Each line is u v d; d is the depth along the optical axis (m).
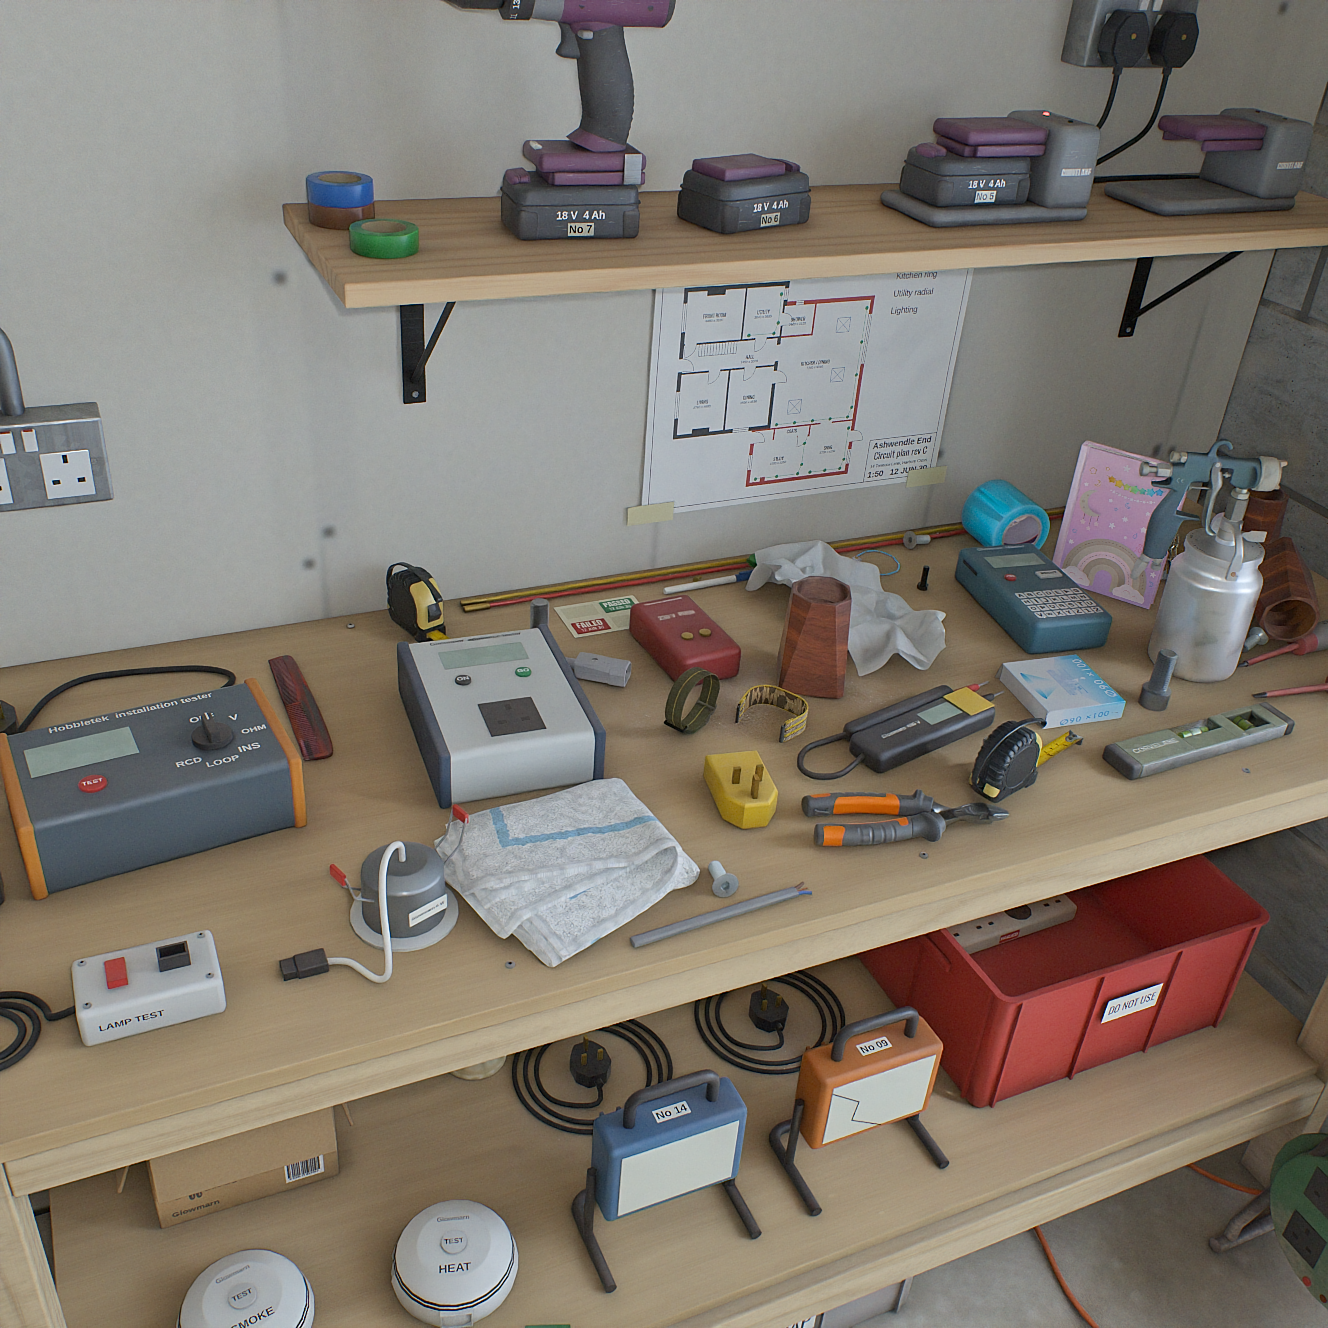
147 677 1.357
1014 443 1.778
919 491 1.752
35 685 1.331
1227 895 1.809
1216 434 1.933
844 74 1.406
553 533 1.551
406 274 1.076
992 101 1.497
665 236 1.231
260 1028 0.980
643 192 1.374
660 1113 1.442
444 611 1.509
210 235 1.230
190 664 1.382
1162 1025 1.786
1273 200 1.491
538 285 1.110
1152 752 1.334
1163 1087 1.752
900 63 1.426
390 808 1.205
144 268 1.221
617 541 1.594
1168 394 1.850
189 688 1.345
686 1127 1.430
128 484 1.317
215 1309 1.360
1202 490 1.979
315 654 1.414
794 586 1.380
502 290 1.099
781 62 1.371
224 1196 1.496
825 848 1.199
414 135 1.259
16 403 1.216
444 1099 1.658
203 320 1.266
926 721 1.338
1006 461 1.789
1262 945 2.018
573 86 1.296
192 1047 0.961
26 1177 0.932
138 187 1.184
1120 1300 1.770
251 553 1.408
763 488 1.639
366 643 1.440
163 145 1.175
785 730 1.326
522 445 1.475
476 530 1.507
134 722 1.164
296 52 1.181
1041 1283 1.783
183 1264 1.449
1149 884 1.947
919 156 1.341
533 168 1.321
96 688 1.334
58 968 1.016
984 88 1.484
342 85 1.210
